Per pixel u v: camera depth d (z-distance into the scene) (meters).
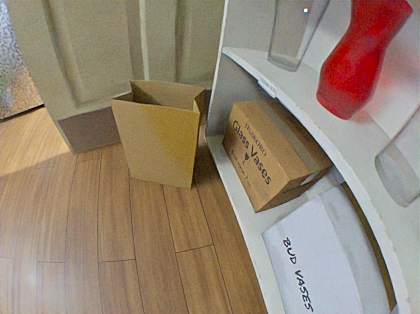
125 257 0.471
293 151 0.375
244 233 0.441
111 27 0.406
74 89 0.520
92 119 0.631
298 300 0.245
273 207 0.478
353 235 0.178
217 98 0.548
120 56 0.491
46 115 0.953
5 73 0.691
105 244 0.493
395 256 0.065
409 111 0.135
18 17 0.251
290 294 0.276
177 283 0.427
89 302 0.364
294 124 0.450
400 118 0.162
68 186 0.624
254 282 0.418
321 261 0.211
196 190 0.637
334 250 0.186
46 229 0.497
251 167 0.473
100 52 0.455
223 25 0.363
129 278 0.429
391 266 0.066
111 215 0.561
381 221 0.094
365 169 0.139
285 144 0.390
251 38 0.391
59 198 0.585
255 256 0.392
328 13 0.258
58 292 0.364
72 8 0.315
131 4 0.373
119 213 0.568
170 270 0.453
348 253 0.161
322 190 0.439
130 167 0.617
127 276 0.433
